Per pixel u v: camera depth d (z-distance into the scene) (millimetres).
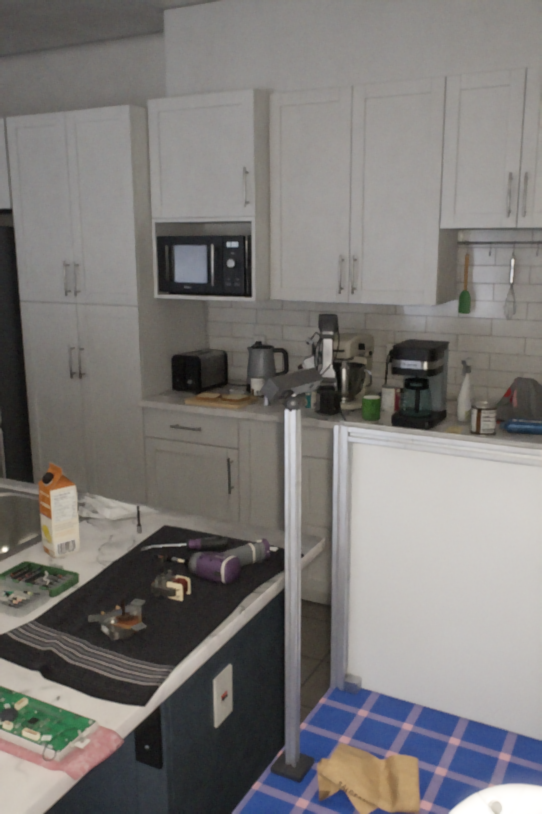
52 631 1481
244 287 3442
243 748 1769
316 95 3252
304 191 3371
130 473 3804
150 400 3615
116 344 3684
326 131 3272
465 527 1395
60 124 3568
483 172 3011
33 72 4318
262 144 3345
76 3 3420
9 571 1722
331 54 3208
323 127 3274
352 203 3272
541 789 375
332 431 3231
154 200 3564
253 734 1812
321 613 3429
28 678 1329
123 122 3407
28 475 4120
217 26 3419
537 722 1402
